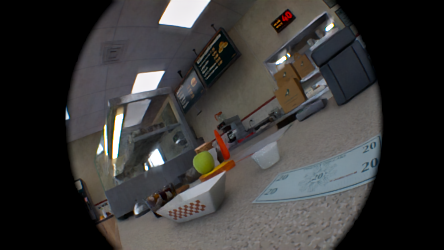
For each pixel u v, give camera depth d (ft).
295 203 0.393
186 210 0.711
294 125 1.858
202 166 1.778
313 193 0.373
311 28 6.658
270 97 8.526
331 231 0.202
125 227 1.304
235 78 9.649
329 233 0.201
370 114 0.479
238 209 0.598
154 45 6.743
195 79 9.464
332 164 0.433
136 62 6.940
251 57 8.621
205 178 1.629
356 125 0.526
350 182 0.280
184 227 0.685
